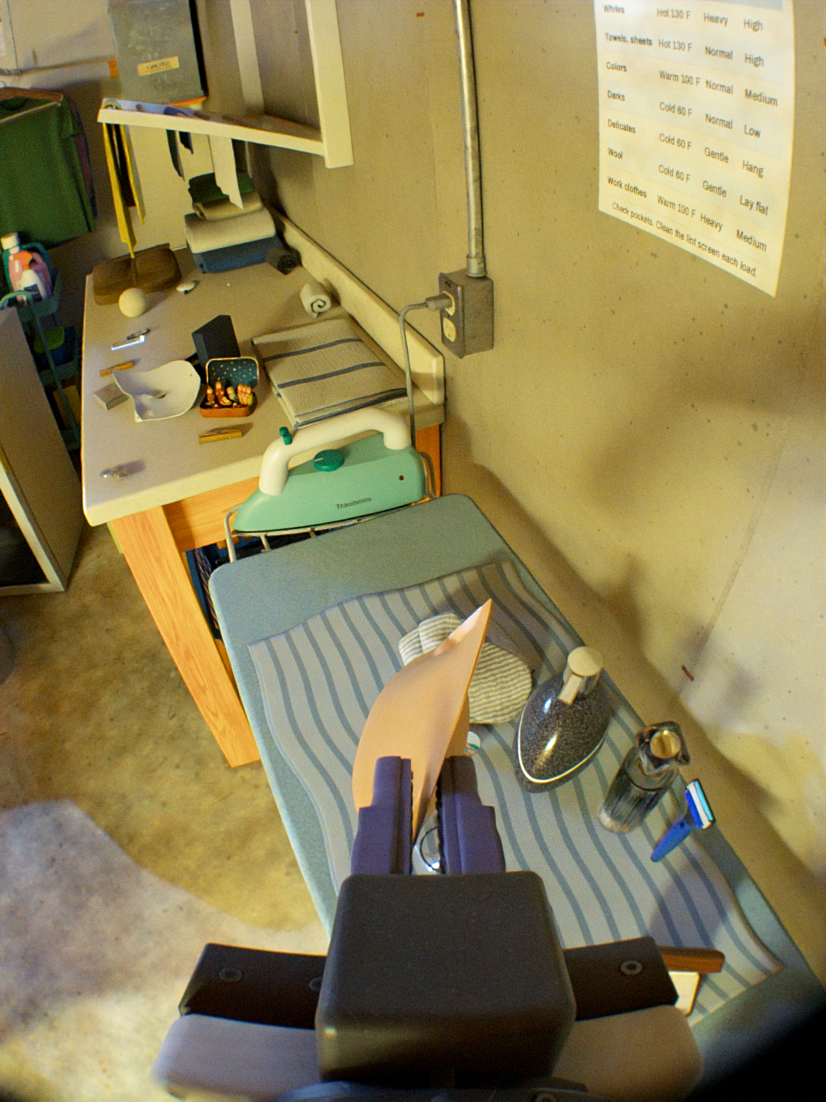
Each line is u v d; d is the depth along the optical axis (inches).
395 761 7.47
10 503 71.00
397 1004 2.24
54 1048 34.13
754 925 14.91
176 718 65.00
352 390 43.08
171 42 85.18
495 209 28.85
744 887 16.30
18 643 74.33
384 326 46.81
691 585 22.83
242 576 32.13
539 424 31.55
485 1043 2.05
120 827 54.53
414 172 35.64
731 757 21.61
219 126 40.36
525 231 27.14
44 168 89.94
